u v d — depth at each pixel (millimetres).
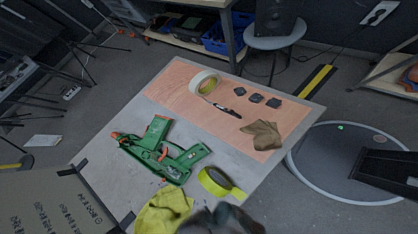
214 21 1218
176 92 540
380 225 734
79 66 2115
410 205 728
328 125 755
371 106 920
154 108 545
